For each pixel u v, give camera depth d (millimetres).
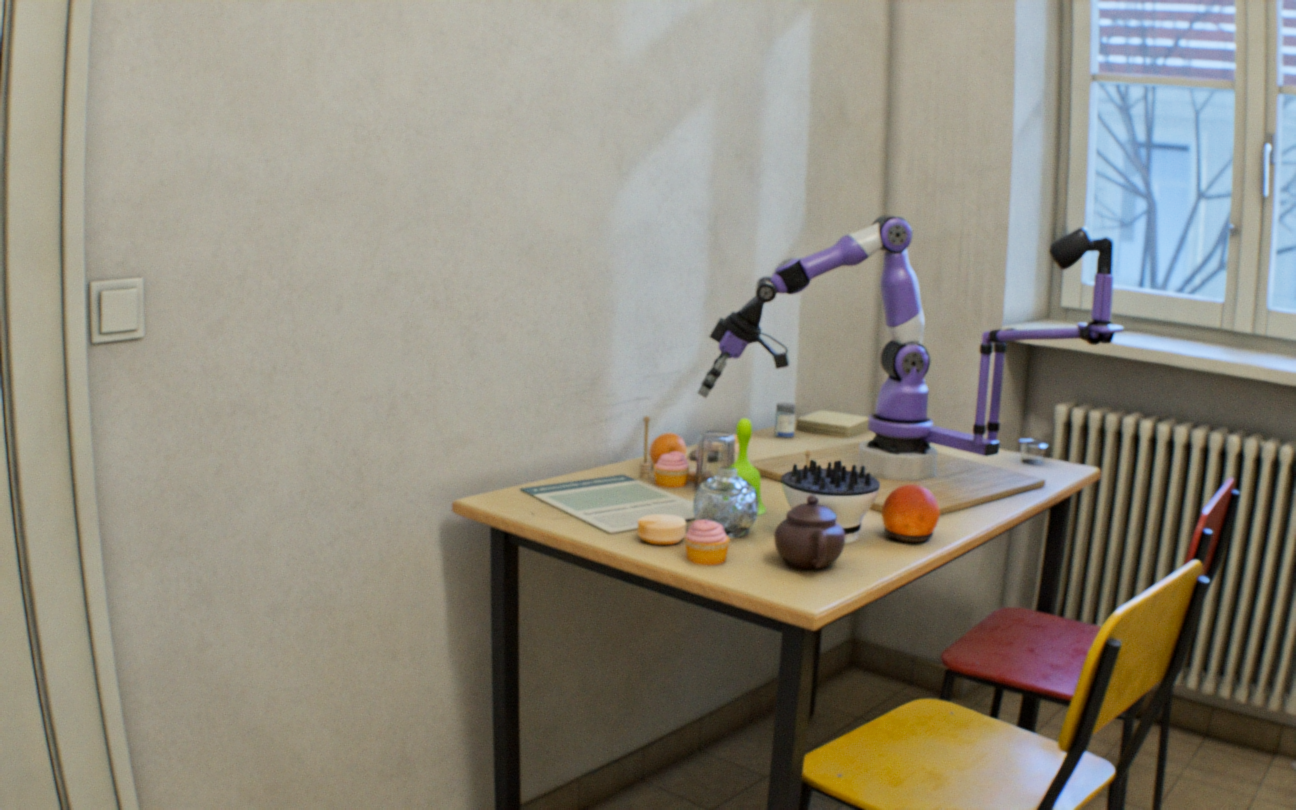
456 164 1778
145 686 1491
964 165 2651
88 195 1316
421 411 1813
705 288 2315
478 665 2001
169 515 1490
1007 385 2727
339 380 1680
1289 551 2281
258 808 1670
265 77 1484
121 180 1349
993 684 1930
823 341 2690
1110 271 1673
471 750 2020
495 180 1846
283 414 1613
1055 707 2786
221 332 1510
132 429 1426
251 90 1471
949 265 2721
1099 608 2626
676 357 2281
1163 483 2522
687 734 2521
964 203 2668
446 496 1883
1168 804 2261
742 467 1818
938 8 2621
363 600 1781
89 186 1315
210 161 1446
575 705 2222
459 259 1819
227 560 1574
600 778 2308
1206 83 2477
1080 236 1657
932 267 2753
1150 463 2545
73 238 1287
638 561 1585
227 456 1550
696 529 1569
